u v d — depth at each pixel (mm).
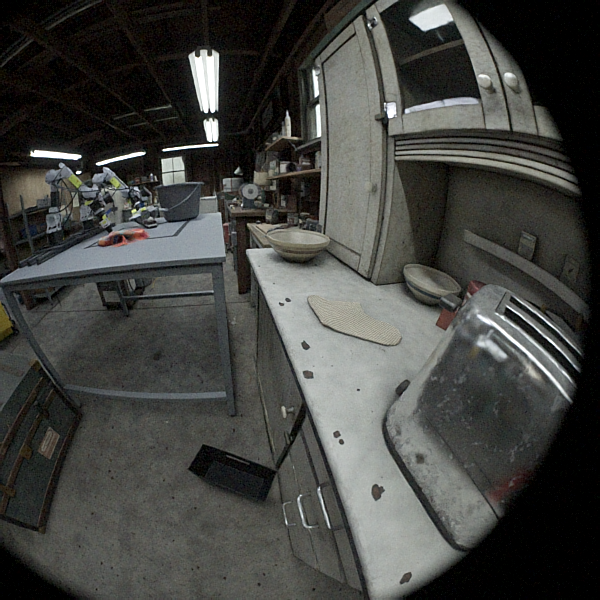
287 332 369
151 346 1493
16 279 509
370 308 417
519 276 176
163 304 2069
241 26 1337
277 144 1645
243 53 1287
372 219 476
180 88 2623
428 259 497
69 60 626
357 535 69
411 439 118
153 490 569
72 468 545
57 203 770
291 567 233
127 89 2295
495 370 55
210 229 929
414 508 68
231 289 2326
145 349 1459
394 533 52
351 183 549
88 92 1589
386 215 437
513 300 81
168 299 2162
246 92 2920
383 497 97
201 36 1483
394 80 229
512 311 66
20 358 612
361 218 534
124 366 1284
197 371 1280
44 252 739
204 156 4419
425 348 277
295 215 1491
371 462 140
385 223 447
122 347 1464
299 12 724
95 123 2934
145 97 2657
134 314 1901
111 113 2813
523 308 66
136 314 1901
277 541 363
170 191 1118
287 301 467
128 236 820
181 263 562
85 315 1866
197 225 1054
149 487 579
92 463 615
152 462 703
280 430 578
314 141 1160
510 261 185
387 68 224
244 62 2110
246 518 477
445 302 144
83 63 795
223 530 424
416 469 97
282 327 384
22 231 1629
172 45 1568
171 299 2160
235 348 1477
